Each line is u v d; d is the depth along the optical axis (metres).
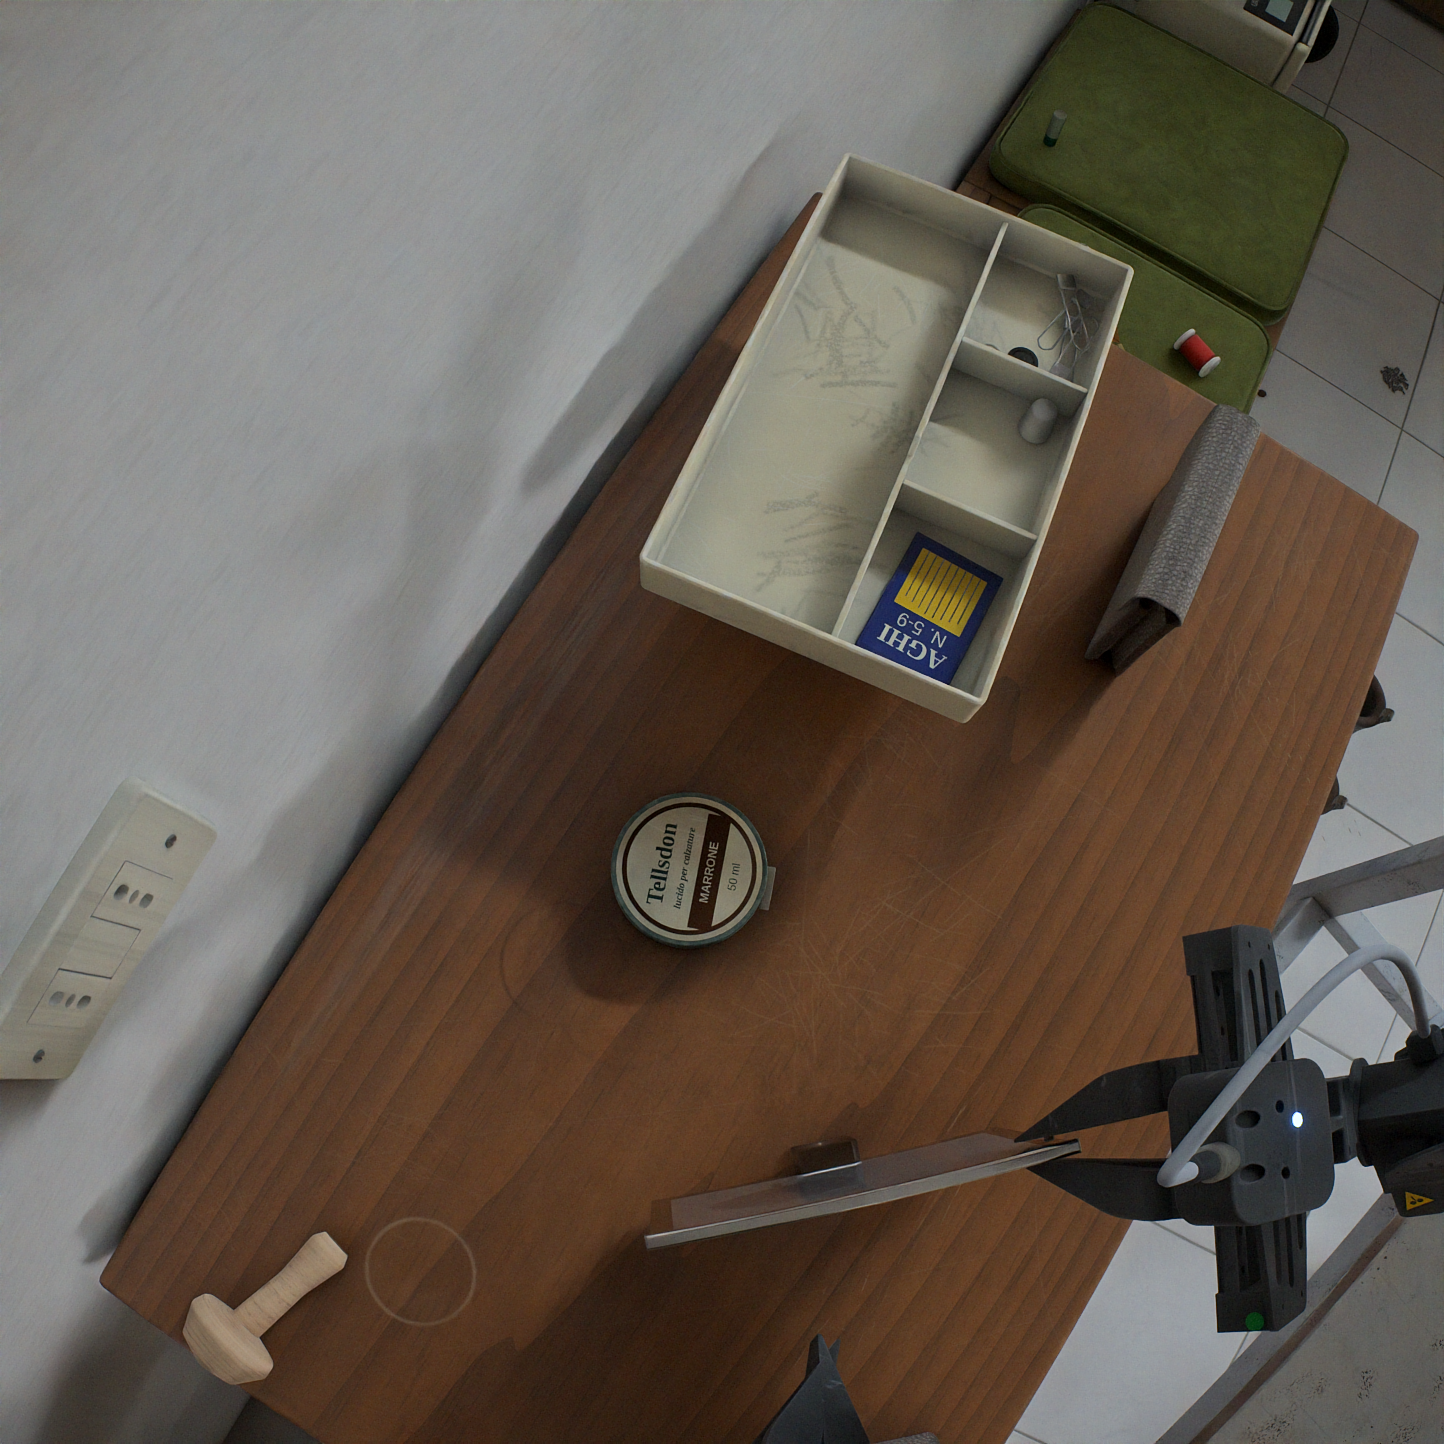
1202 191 1.233
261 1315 0.523
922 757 0.639
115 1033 0.470
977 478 0.608
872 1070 0.595
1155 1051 0.600
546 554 0.691
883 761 0.638
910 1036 0.600
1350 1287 0.584
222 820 0.472
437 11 0.307
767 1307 0.561
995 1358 0.555
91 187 0.232
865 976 0.607
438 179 0.364
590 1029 0.596
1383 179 1.826
